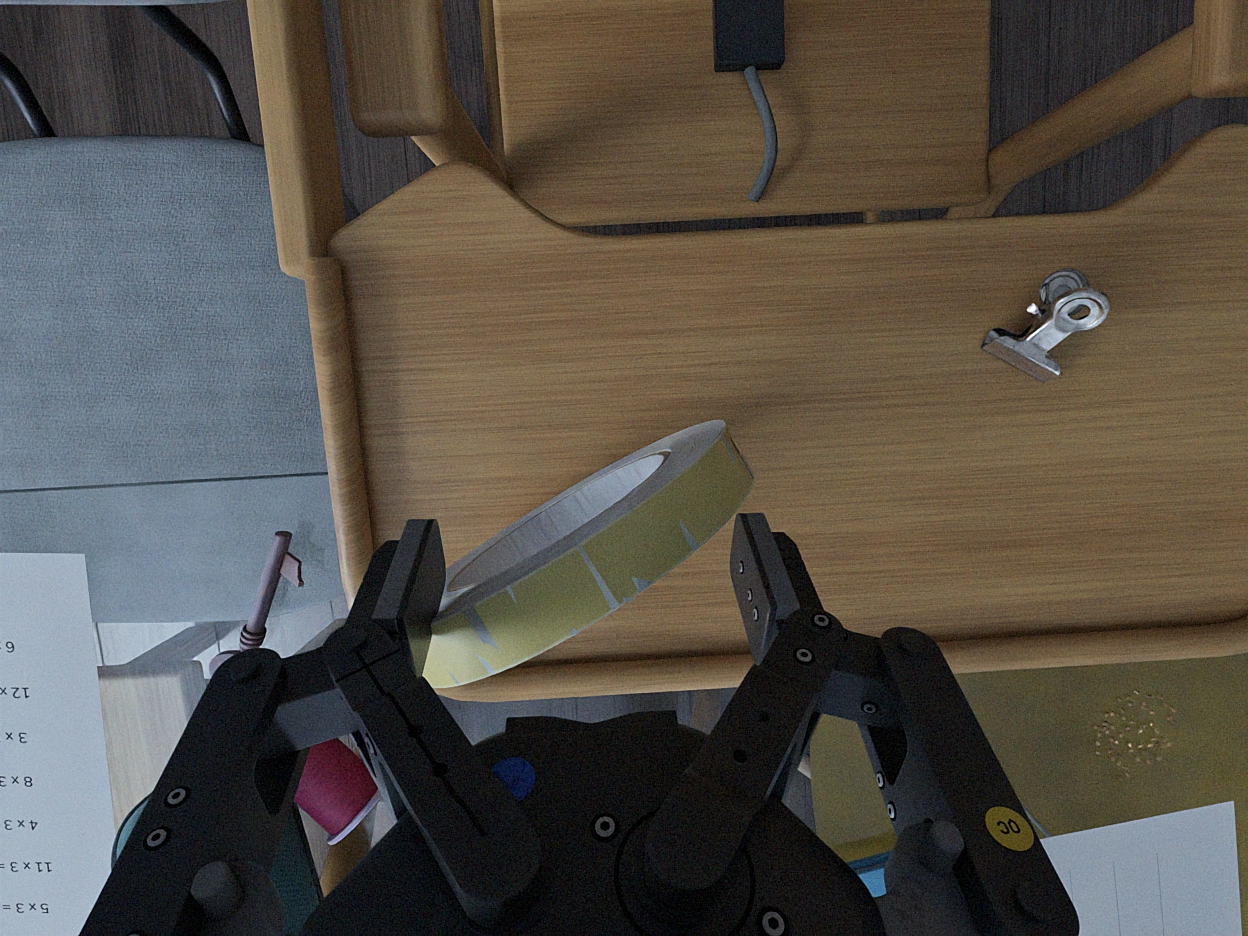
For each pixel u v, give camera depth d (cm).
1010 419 26.9
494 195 25.3
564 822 10.3
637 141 43.9
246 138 58.2
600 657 28.0
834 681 13.6
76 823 30.7
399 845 9.9
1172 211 25.9
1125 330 26.5
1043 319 24.8
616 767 11.1
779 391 26.6
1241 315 26.5
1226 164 25.7
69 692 29.8
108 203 54.2
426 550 15.8
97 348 55.6
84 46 94.2
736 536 17.6
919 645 13.2
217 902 9.3
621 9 42.7
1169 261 26.2
